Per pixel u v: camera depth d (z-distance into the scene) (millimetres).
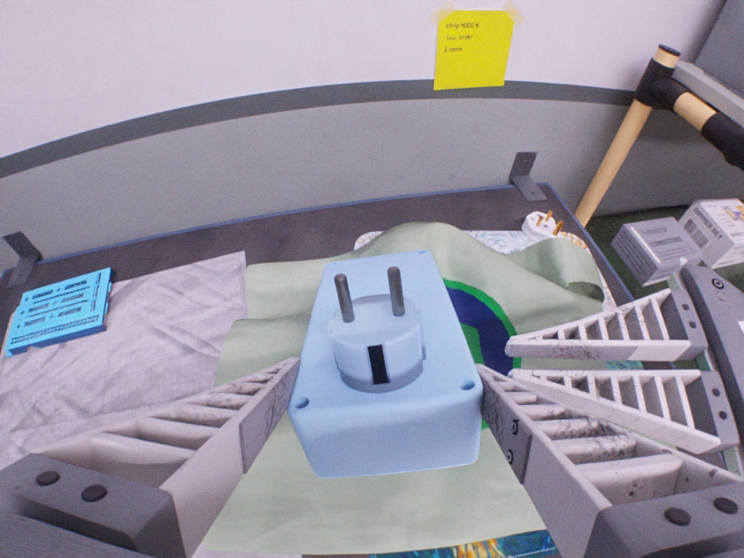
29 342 302
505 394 110
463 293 351
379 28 302
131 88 287
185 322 343
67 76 254
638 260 499
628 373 147
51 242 396
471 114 404
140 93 294
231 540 228
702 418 130
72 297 357
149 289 367
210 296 363
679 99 310
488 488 246
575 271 324
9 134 272
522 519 234
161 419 81
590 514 51
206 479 66
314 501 246
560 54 350
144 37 254
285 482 255
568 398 152
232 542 227
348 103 364
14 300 352
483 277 336
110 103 291
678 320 159
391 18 296
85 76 261
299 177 430
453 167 468
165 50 269
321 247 408
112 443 66
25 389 286
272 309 353
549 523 65
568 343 164
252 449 91
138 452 66
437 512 245
